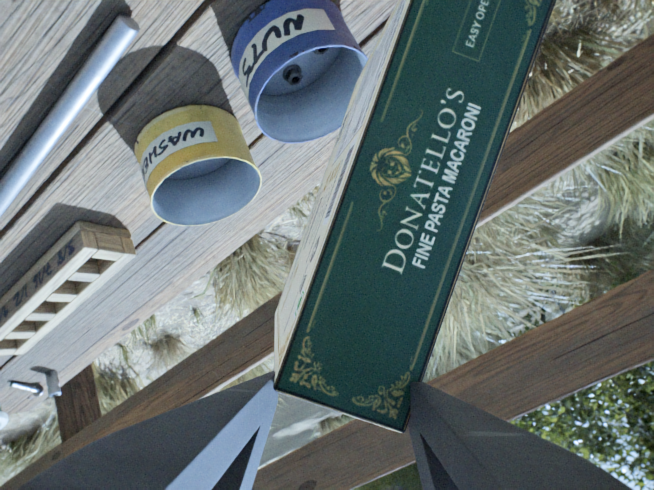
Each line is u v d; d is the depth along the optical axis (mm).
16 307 547
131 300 700
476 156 132
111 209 512
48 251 527
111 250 515
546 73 2101
